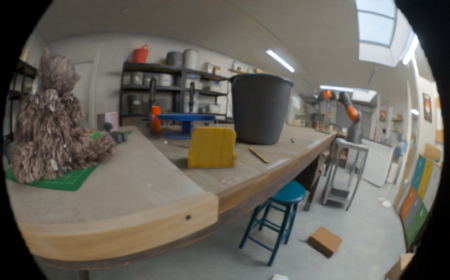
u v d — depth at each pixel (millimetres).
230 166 312
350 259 522
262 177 271
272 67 3760
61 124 127
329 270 528
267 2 1092
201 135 266
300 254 790
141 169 222
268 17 1435
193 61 2258
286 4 1032
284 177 416
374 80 1906
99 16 803
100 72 1522
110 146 238
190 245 933
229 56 3253
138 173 205
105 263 99
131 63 1562
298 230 1078
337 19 875
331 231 948
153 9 1178
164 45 2160
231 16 1542
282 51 2540
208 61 2904
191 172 275
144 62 1785
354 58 1598
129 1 822
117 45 1561
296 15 1199
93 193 123
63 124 132
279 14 1296
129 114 1754
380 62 1089
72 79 154
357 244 635
